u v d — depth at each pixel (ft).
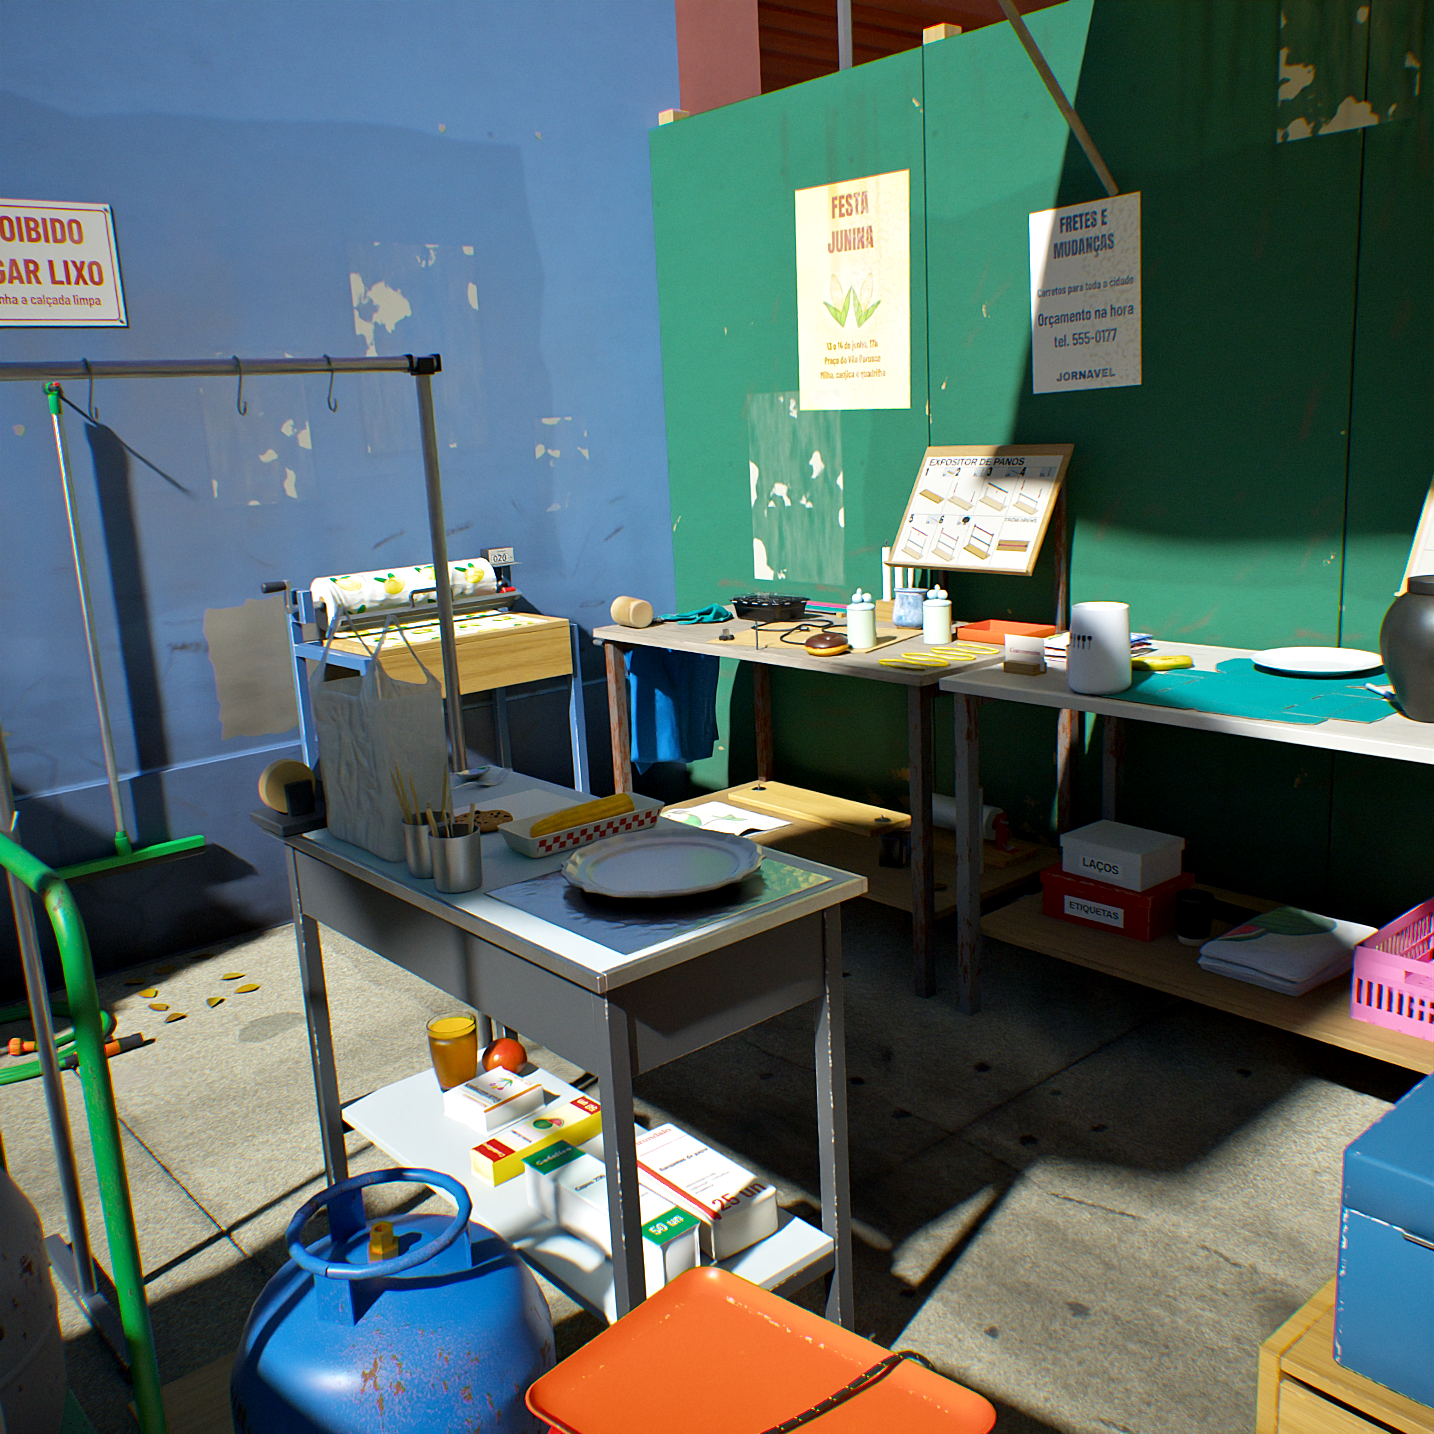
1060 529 10.836
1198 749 10.455
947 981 10.513
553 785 7.320
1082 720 11.213
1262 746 10.051
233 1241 7.634
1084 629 8.565
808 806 12.809
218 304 11.361
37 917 11.043
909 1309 6.735
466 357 12.928
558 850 6.153
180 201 11.056
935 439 11.840
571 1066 9.450
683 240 13.824
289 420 11.887
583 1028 5.100
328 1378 4.617
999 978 10.518
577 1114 6.878
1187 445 10.067
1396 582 9.108
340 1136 7.329
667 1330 4.403
